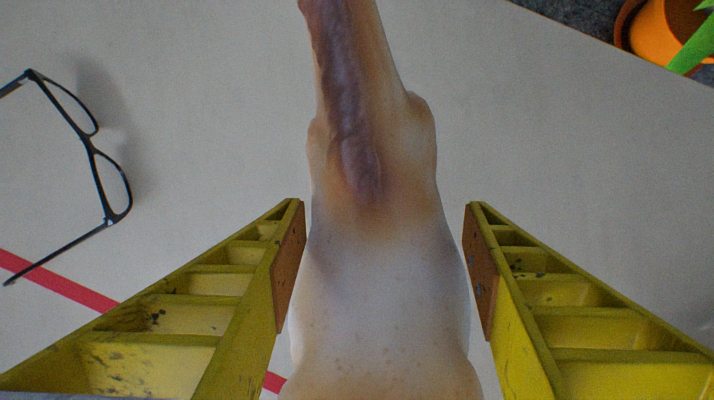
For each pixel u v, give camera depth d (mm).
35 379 66
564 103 381
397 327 101
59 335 407
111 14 399
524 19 382
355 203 111
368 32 108
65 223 405
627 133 379
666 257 380
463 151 386
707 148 376
